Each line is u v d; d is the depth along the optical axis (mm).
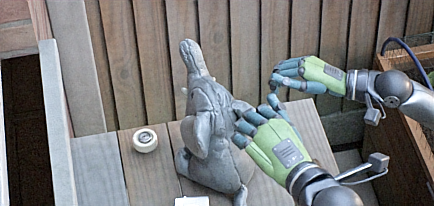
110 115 2860
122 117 2864
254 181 1968
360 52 2806
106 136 2090
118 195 1977
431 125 1788
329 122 3010
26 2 1796
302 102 2103
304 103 2100
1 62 1888
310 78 1779
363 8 2674
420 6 2699
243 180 1910
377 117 1703
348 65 2834
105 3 2527
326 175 1362
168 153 2041
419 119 1783
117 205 1960
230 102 1855
